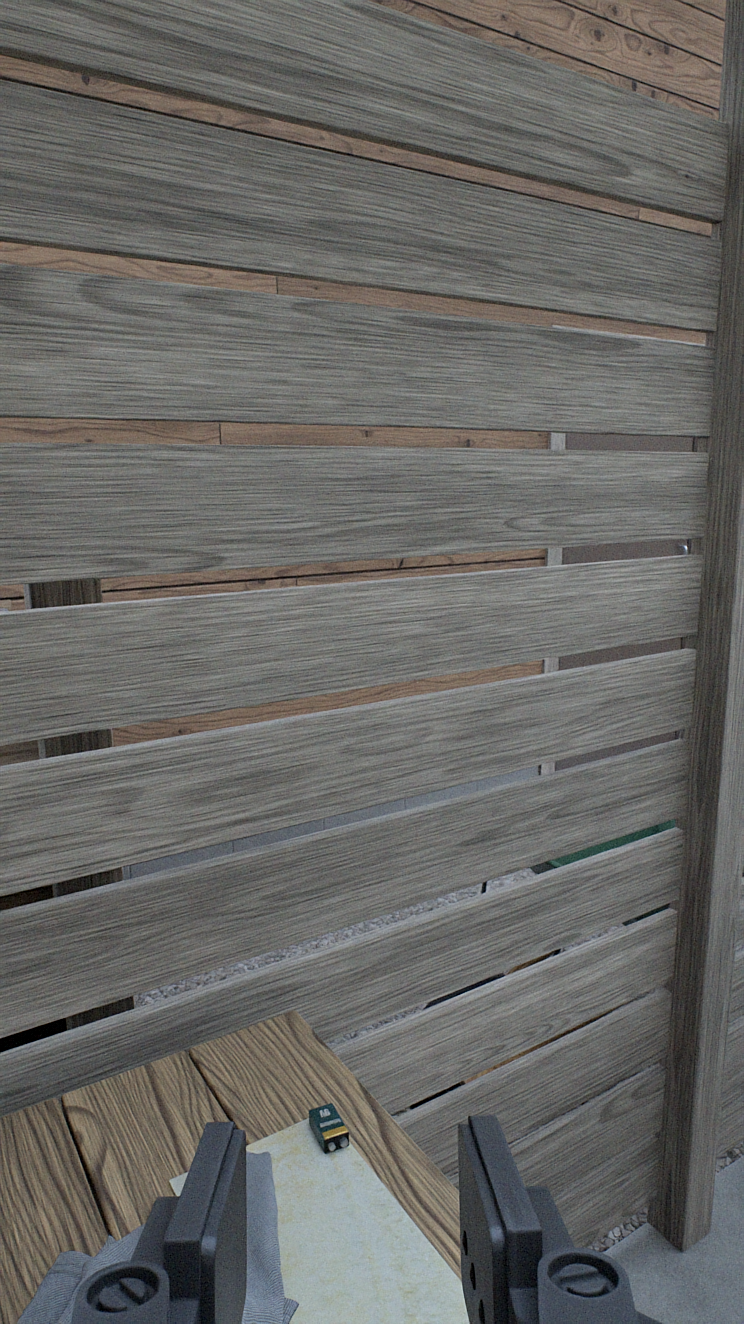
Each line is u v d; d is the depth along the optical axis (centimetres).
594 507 127.6
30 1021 93.5
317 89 94.0
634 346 126.8
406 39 98.8
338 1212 73.3
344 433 324.5
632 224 122.6
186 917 101.9
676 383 133.0
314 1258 68.9
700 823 149.7
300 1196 75.1
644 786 144.8
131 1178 77.5
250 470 97.2
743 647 142.3
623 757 141.2
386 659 111.6
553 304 117.1
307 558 103.0
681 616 142.7
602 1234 160.4
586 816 138.0
